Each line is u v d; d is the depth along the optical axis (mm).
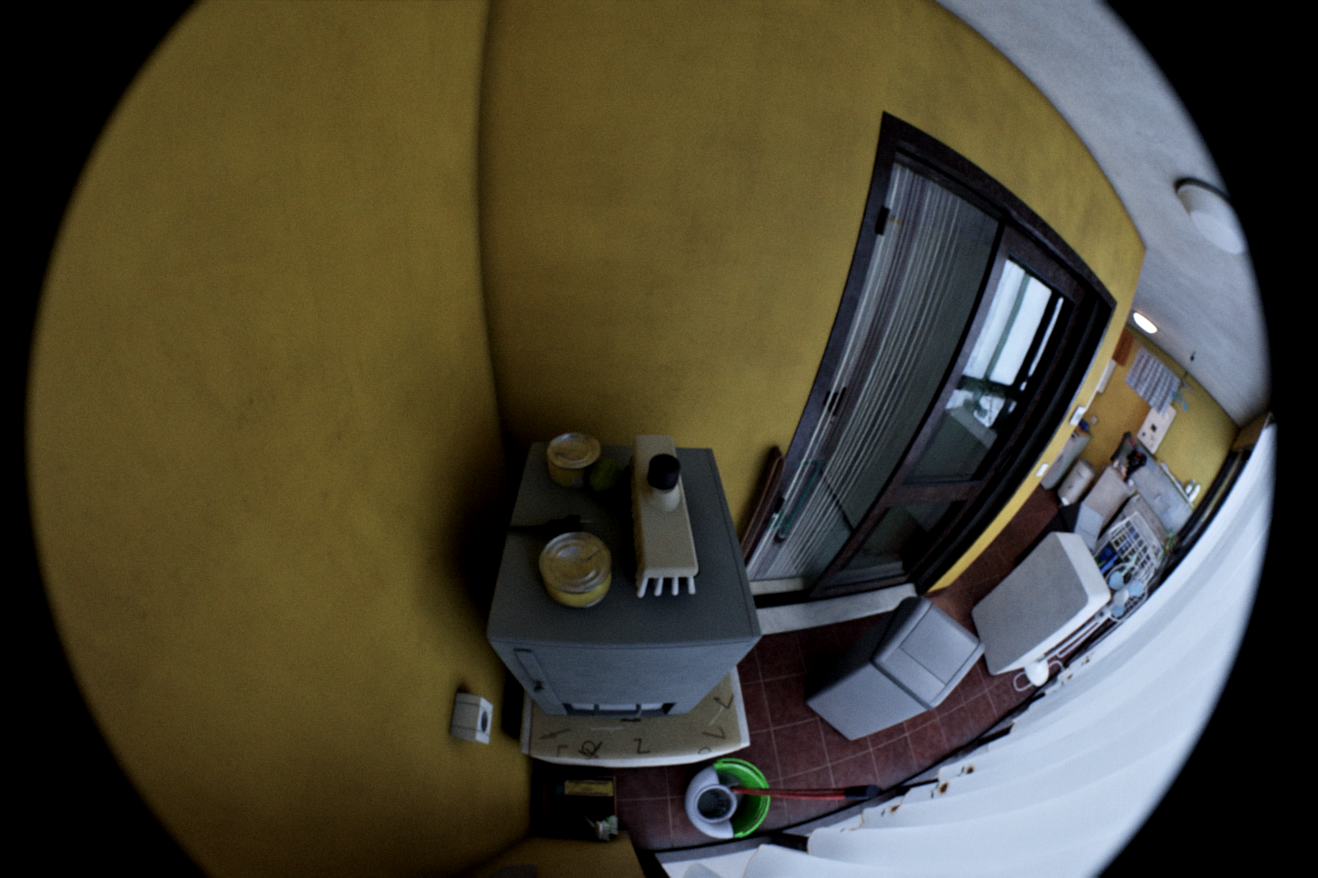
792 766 1136
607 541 483
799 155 507
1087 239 489
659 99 448
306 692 169
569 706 687
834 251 621
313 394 229
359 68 152
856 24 319
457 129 382
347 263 248
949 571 1672
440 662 446
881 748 1140
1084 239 493
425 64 241
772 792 611
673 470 422
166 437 82
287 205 151
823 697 1271
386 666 304
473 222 530
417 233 364
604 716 612
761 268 645
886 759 1087
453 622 518
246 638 125
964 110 386
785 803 994
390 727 275
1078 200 423
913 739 1140
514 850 478
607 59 396
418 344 417
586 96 437
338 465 268
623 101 448
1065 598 969
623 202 561
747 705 1394
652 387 798
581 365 754
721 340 737
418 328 412
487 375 713
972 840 134
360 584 288
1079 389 864
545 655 388
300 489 214
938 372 1521
